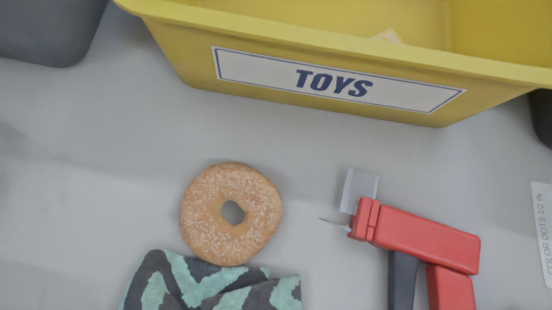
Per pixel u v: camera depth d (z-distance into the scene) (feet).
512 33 0.972
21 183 0.949
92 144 1.005
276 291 0.874
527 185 1.120
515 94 0.846
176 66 0.960
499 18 1.033
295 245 0.974
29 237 0.907
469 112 0.978
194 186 0.918
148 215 0.957
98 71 1.083
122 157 1.002
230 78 0.966
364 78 0.861
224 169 0.936
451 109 0.975
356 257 0.983
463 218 1.058
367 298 0.950
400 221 0.950
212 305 0.824
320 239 0.988
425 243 0.938
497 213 1.076
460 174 1.106
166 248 0.934
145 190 0.978
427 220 0.963
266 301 0.859
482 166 1.124
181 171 1.008
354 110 1.074
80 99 1.046
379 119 1.140
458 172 1.108
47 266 0.889
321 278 0.953
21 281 0.874
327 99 1.019
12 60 1.063
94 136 1.014
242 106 1.100
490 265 1.019
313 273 0.955
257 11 1.213
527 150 1.163
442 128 1.155
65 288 0.877
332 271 0.963
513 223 1.071
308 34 0.700
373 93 0.936
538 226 1.076
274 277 0.940
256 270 0.908
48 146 0.989
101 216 0.943
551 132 1.116
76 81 1.064
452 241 0.948
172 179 0.997
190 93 1.094
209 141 1.048
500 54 0.999
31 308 0.858
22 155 0.973
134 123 1.040
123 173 0.988
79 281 0.886
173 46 0.842
